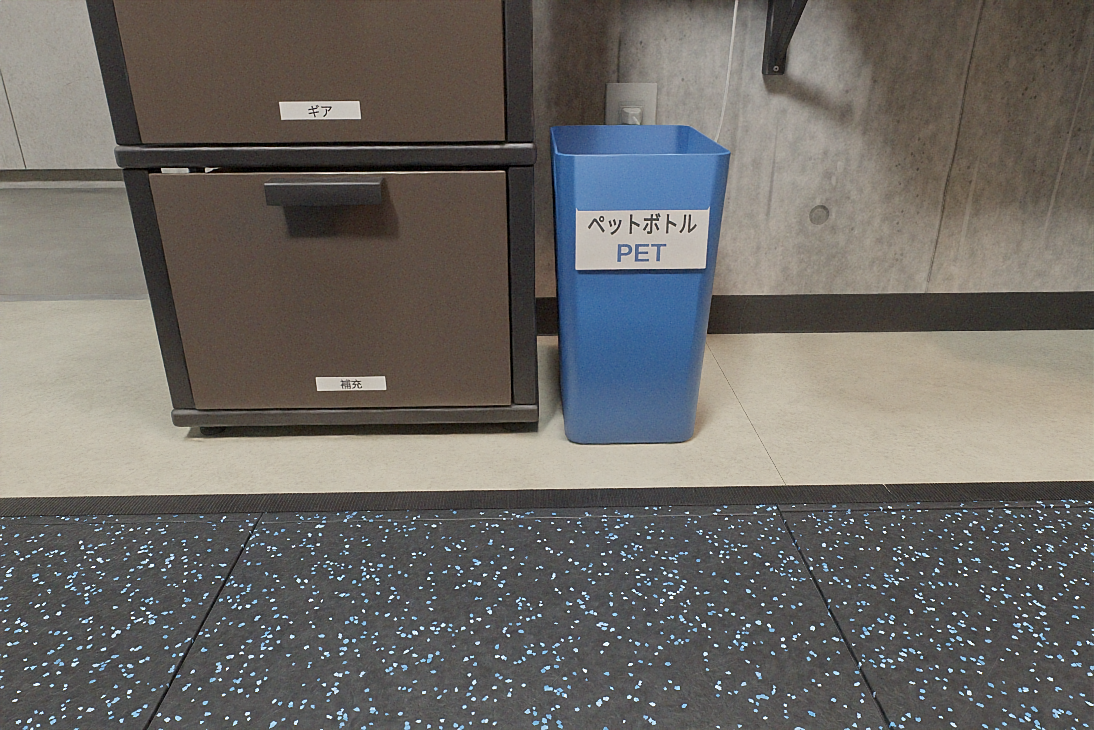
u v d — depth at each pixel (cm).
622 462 84.7
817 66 104.9
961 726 52.9
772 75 105.3
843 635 61.0
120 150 75.9
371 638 60.6
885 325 119.7
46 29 205.7
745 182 110.9
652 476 82.1
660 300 80.6
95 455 86.5
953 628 61.4
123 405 97.8
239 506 77.0
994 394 99.7
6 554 70.4
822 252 115.2
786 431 90.9
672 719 53.5
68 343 116.8
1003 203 112.9
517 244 80.8
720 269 115.8
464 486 80.4
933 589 65.6
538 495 78.7
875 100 106.8
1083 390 100.7
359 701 55.0
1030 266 116.7
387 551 70.6
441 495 78.8
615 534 72.8
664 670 57.5
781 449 87.1
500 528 73.7
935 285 117.6
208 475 82.6
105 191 222.3
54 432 91.4
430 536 72.6
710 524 74.2
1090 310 119.5
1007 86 106.5
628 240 77.6
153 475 82.6
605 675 57.1
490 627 61.7
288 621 62.4
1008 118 108.2
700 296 80.6
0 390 101.9
